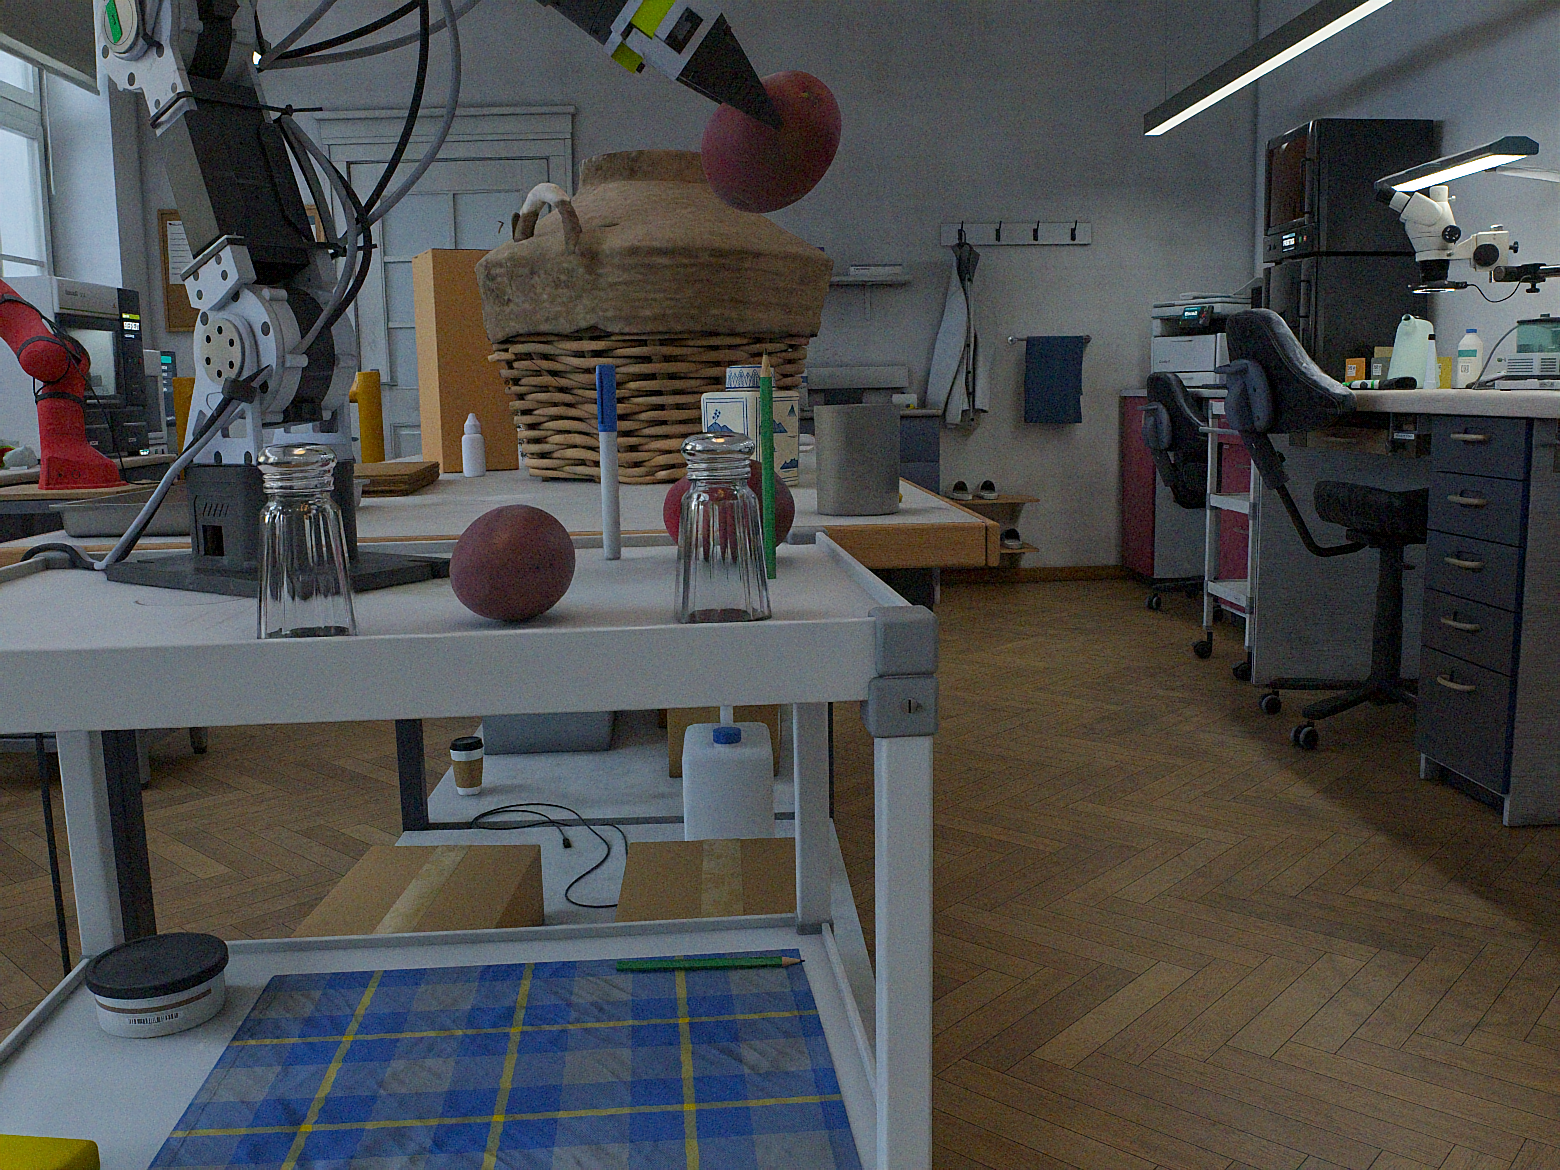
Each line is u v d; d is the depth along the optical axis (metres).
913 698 0.616
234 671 0.588
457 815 2.436
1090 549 6.628
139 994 0.866
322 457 0.619
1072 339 6.363
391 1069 0.833
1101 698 4.126
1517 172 3.401
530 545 0.651
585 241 1.593
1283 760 3.400
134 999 0.866
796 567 0.863
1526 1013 1.994
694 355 1.638
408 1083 0.815
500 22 6.120
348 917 1.653
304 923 1.635
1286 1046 1.925
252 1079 0.820
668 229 1.598
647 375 1.640
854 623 0.612
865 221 6.334
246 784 3.372
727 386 1.558
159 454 4.759
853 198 6.315
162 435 5.223
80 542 1.121
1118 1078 1.852
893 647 0.611
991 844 2.830
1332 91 5.533
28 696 0.581
